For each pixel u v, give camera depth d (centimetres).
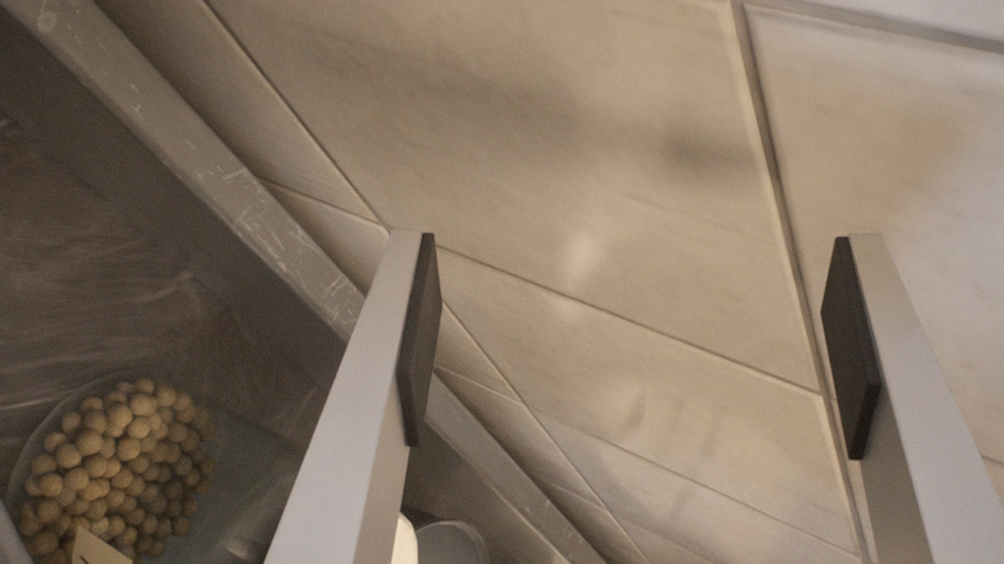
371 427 15.5
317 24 25.9
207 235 37.6
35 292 40.9
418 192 32.4
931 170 18.3
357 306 41.3
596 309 33.3
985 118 16.5
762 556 51.1
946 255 20.3
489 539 77.1
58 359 42.7
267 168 38.4
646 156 23.0
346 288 40.4
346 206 37.4
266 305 43.5
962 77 16.0
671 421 39.5
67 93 30.7
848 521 38.7
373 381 16.2
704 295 27.9
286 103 31.9
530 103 23.7
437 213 33.1
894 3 15.4
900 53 16.2
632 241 27.3
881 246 17.9
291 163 36.5
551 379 43.2
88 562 40.0
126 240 43.4
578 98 22.4
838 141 18.9
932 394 15.5
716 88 19.5
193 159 32.7
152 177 34.3
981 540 13.7
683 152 22.1
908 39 16.0
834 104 18.1
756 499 42.7
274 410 53.9
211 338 48.8
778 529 45.0
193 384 48.9
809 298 24.9
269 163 37.8
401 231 18.8
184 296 46.7
